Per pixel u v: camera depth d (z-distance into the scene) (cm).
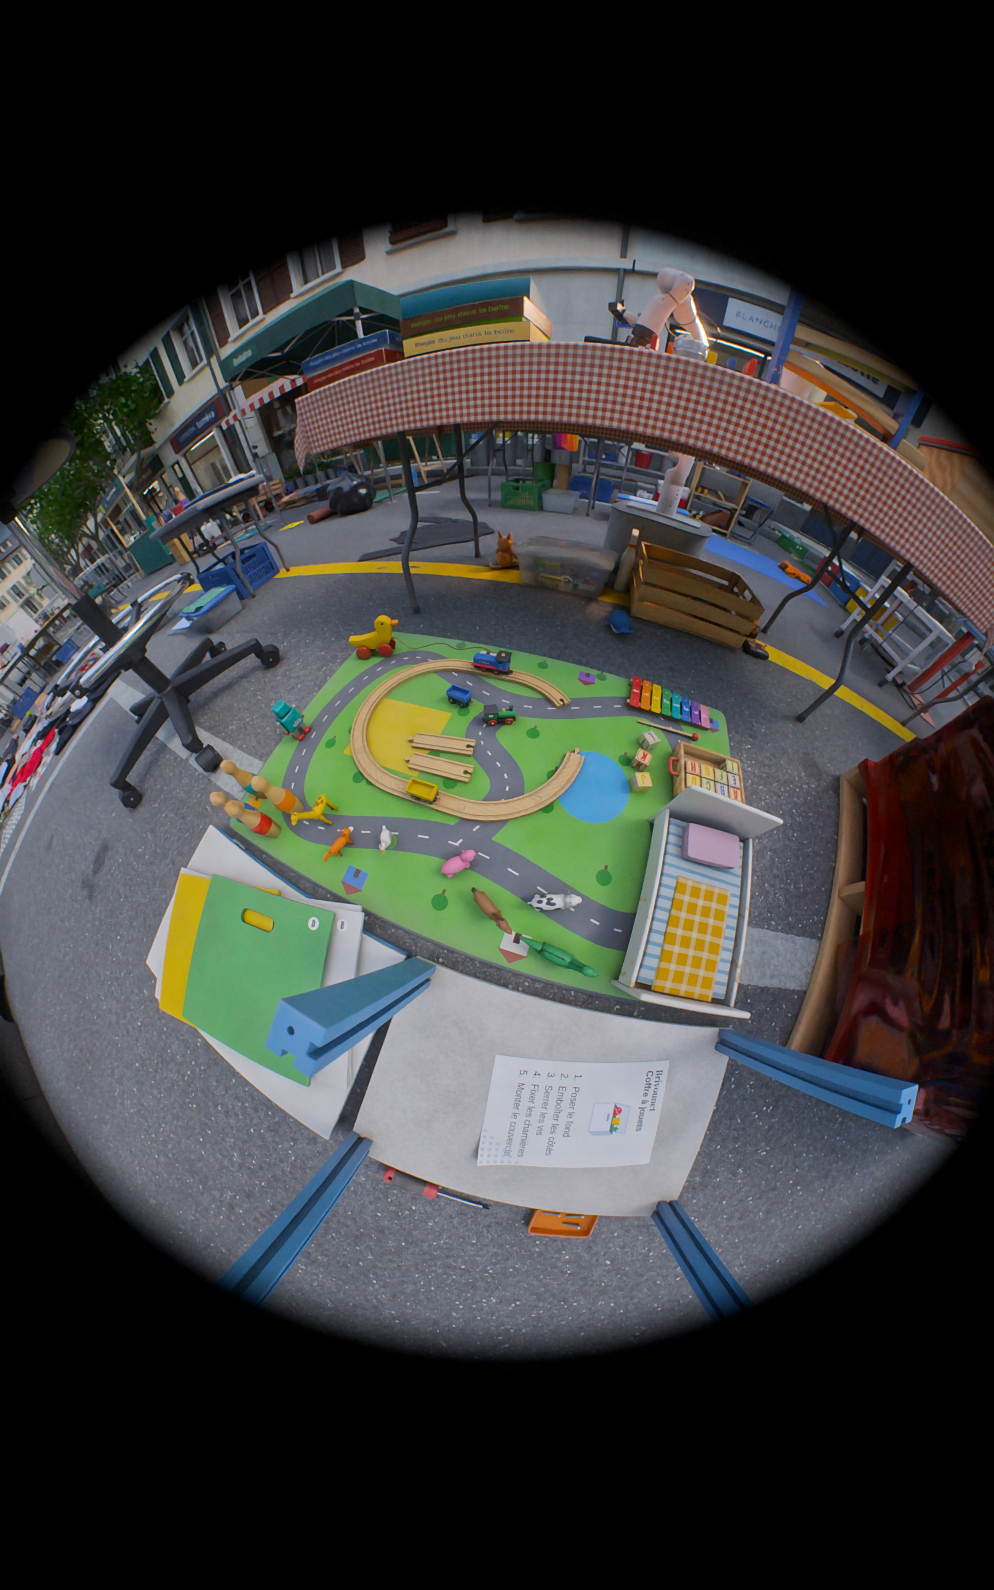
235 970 35.2
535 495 161.5
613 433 60.9
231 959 36.0
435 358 22.1
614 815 57.4
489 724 66.9
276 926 39.7
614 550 103.8
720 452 26.1
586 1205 20.2
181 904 40.1
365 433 36.4
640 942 39.0
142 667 49.5
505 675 74.3
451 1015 37.7
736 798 52.2
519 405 29.5
